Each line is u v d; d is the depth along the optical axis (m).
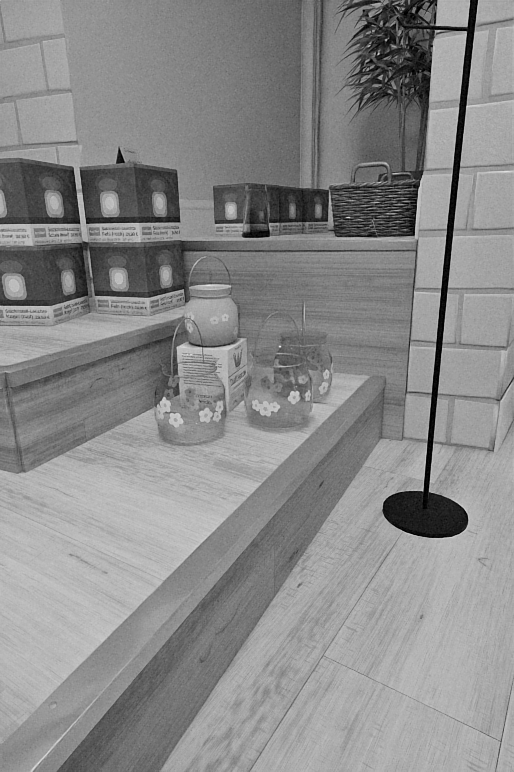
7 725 0.399
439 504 0.970
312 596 0.755
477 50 1.008
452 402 1.215
